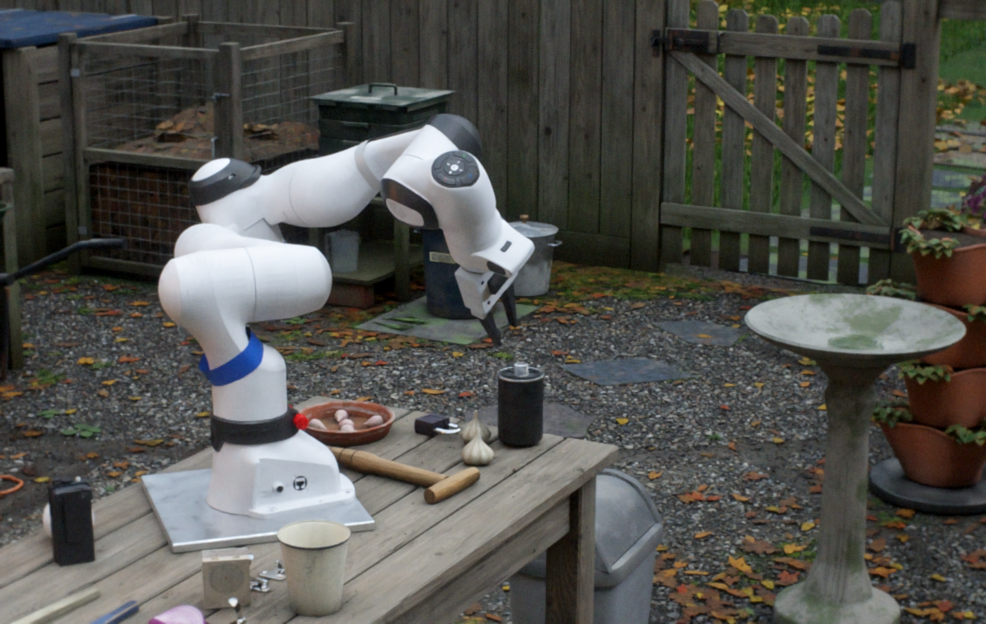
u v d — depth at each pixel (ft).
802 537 15.832
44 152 25.073
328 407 10.405
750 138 34.910
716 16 23.966
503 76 25.556
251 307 8.661
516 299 23.811
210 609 7.885
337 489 9.043
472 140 8.980
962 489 16.573
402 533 8.758
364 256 24.356
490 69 25.628
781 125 36.775
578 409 19.362
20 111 24.491
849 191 23.596
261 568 8.332
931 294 16.183
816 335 13.802
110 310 23.262
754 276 25.048
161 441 18.217
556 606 10.113
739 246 24.554
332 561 7.748
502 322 22.611
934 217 16.876
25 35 24.647
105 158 24.331
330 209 9.411
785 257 24.270
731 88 24.016
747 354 21.329
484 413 19.145
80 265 24.959
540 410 9.938
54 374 20.431
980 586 14.808
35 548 8.530
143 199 24.423
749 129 36.578
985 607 14.398
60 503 8.248
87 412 19.166
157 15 28.160
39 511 16.341
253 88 26.369
